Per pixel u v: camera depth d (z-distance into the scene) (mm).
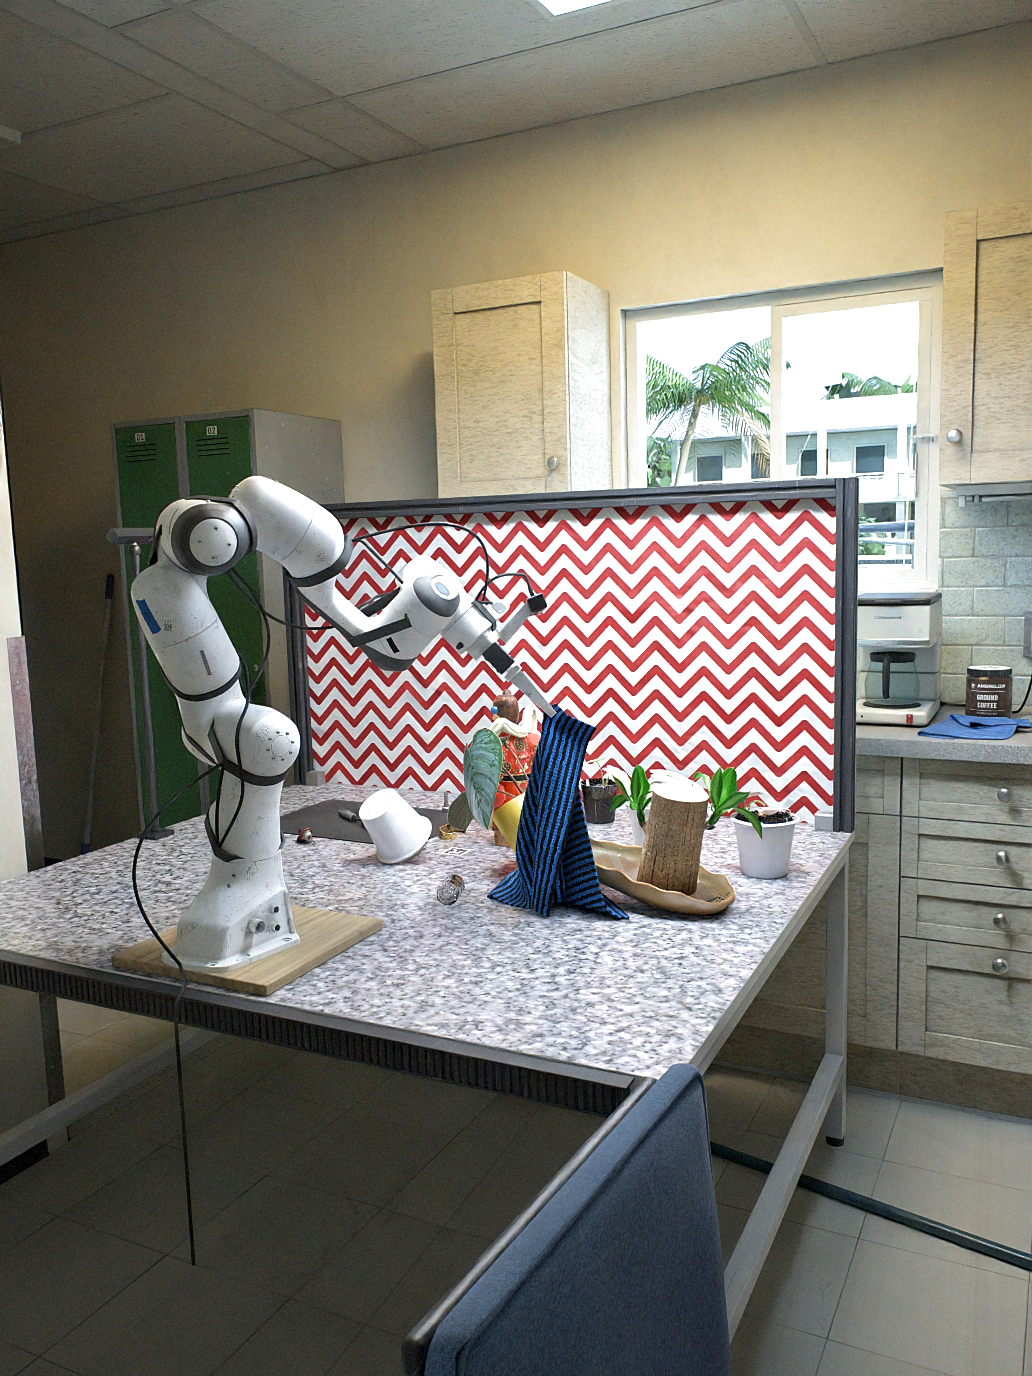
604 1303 809
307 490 3582
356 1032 1493
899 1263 2095
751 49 2815
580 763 1949
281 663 3494
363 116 3171
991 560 2902
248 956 1703
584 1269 787
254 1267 2138
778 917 1886
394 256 3582
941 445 2615
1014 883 2455
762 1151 2489
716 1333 992
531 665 2736
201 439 3443
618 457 3328
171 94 2980
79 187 3718
